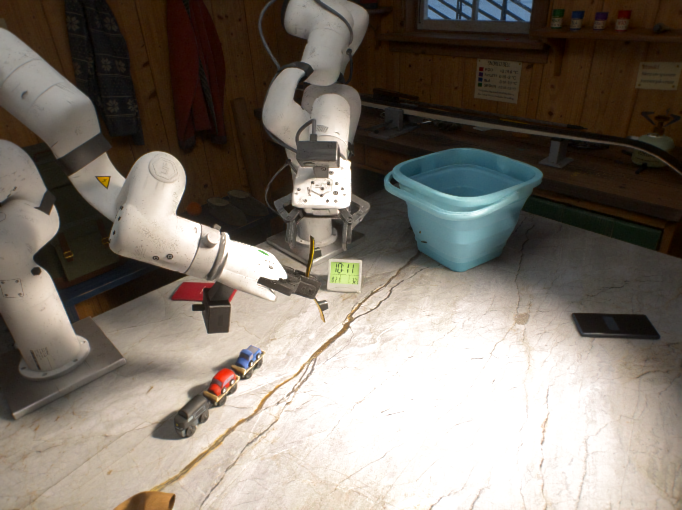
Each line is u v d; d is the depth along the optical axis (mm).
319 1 985
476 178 1312
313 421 821
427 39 2182
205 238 662
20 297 843
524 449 753
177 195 671
